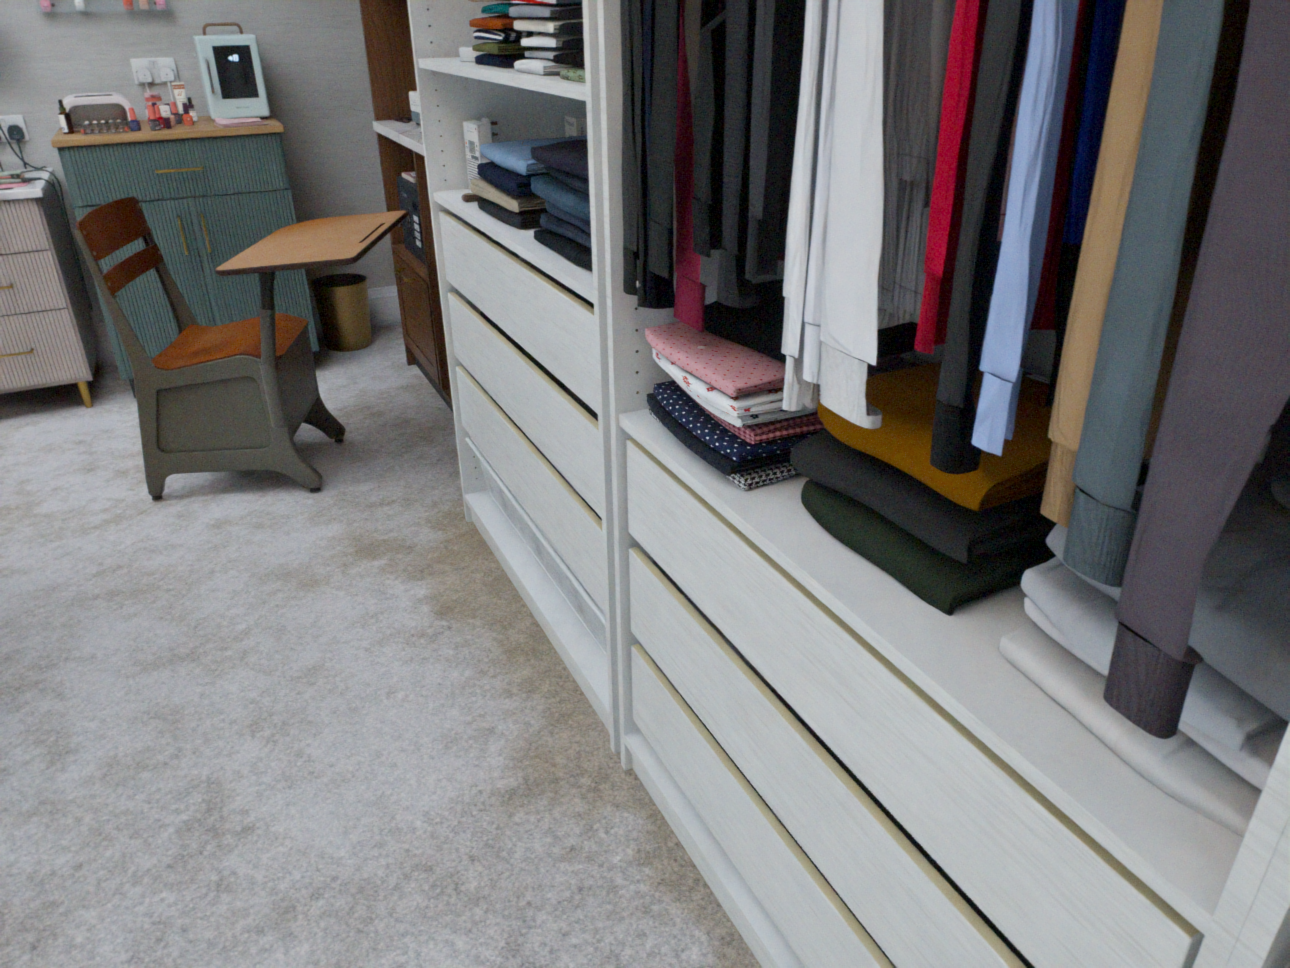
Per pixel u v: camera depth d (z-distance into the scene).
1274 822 0.554
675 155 1.132
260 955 1.380
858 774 0.996
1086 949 0.738
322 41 3.568
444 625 2.116
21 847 1.563
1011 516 0.911
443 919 1.433
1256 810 0.563
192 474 2.819
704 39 0.971
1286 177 0.474
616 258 1.285
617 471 1.431
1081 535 0.654
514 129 2.165
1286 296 0.487
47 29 3.192
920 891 0.935
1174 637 0.591
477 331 2.062
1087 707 0.772
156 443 2.583
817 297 0.886
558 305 1.547
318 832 1.587
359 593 2.236
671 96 1.033
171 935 1.411
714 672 1.283
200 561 2.373
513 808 1.631
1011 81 0.668
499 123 2.145
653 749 1.637
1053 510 0.707
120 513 2.605
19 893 1.480
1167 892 0.645
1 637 2.092
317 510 2.608
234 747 1.773
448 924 1.425
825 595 0.971
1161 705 0.613
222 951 1.386
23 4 3.137
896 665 0.882
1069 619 0.783
